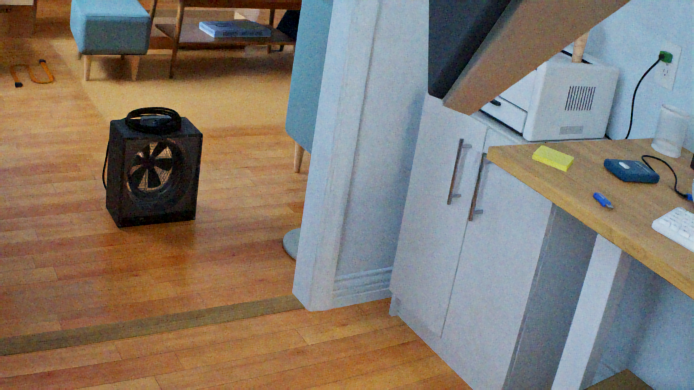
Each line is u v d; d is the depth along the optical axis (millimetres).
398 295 2349
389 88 2220
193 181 2688
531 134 1904
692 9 1870
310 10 3003
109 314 2131
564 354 1811
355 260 2398
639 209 1402
